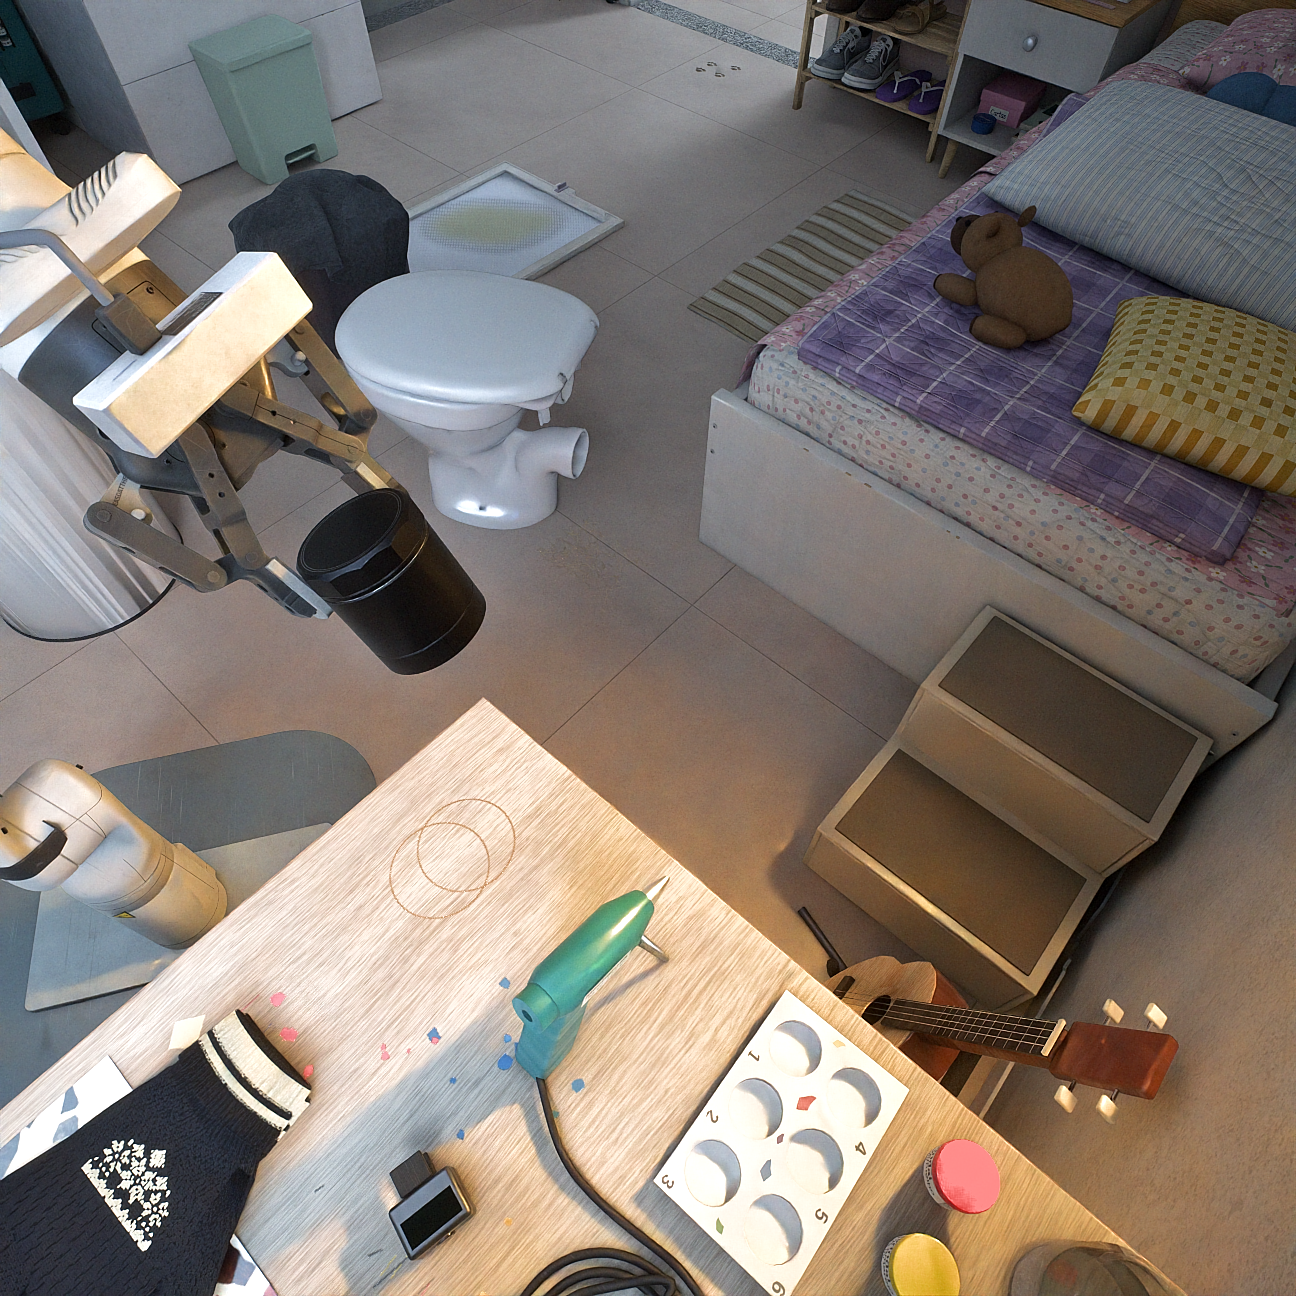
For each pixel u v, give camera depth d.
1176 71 1.972
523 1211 0.498
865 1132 0.514
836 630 1.639
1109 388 1.185
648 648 1.616
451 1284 0.479
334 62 2.655
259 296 0.320
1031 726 1.185
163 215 0.328
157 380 0.299
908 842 1.242
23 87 2.501
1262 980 0.681
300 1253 0.486
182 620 1.638
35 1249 0.473
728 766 1.479
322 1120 0.523
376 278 1.977
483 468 1.694
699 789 1.454
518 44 3.110
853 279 1.495
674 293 2.258
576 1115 0.526
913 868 1.221
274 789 1.121
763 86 2.946
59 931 1.005
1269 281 1.345
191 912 0.953
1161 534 1.156
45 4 2.274
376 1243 0.489
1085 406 1.198
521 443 1.666
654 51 3.092
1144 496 1.157
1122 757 1.160
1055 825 1.219
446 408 1.422
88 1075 0.534
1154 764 1.154
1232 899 0.850
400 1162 0.511
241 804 1.109
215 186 2.529
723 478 1.578
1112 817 1.126
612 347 2.126
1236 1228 0.504
